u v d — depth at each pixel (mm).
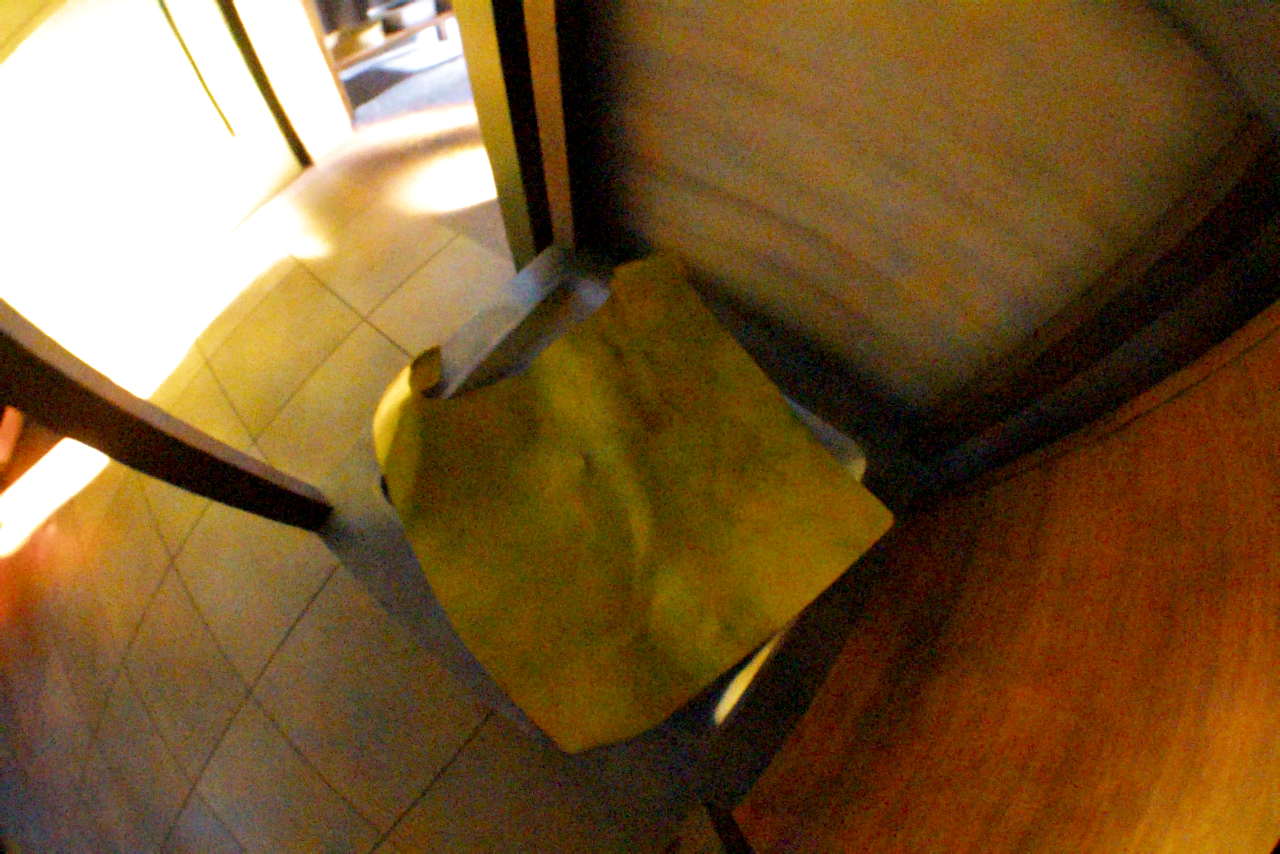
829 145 263
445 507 349
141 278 601
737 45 235
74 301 445
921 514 475
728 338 402
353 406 608
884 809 207
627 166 403
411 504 334
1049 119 139
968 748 185
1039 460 292
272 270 734
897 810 195
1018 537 276
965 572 324
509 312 463
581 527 352
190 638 432
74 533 458
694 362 397
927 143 212
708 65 262
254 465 274
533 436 392
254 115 651
